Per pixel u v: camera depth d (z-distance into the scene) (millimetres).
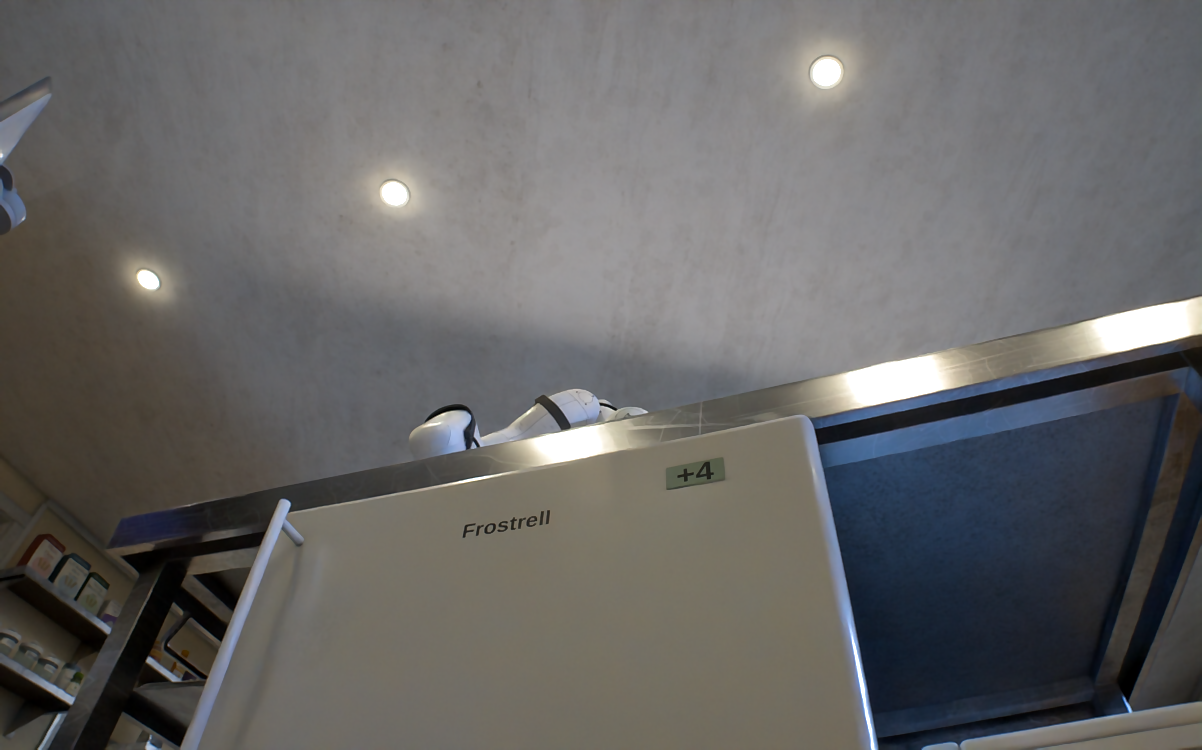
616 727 496
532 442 804
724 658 511
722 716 480
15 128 489
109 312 2364
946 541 890
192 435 2751
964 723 1194
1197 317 649
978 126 1905
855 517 859
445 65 1838
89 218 2123
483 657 569
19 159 1965
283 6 1729
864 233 2136
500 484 705
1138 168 1955
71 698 2711
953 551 903
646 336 2400
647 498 640
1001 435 769
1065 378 701
